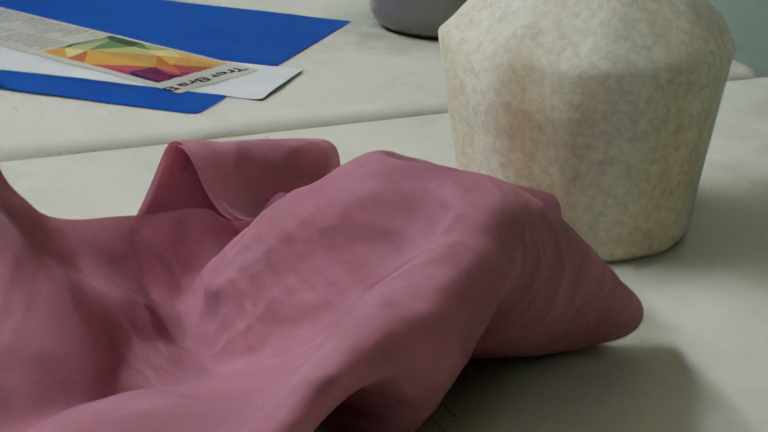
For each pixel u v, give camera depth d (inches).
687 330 25.76
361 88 37.45
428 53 40.26
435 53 40.27
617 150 27.17
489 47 27.22
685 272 27.89
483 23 27.66
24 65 38.38
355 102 36.46
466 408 23.21
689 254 28.63
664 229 28.32
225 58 39.44
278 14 43.34
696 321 26.07
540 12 27.07
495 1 27.76
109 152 33.05
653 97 26.84
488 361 24.60
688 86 27.15
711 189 31.68
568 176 27.36
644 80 26.62
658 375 24.29
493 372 24.27
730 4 46.69
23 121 34.77
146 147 33.37
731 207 30.80
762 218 30.30
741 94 37.49
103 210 30.08
